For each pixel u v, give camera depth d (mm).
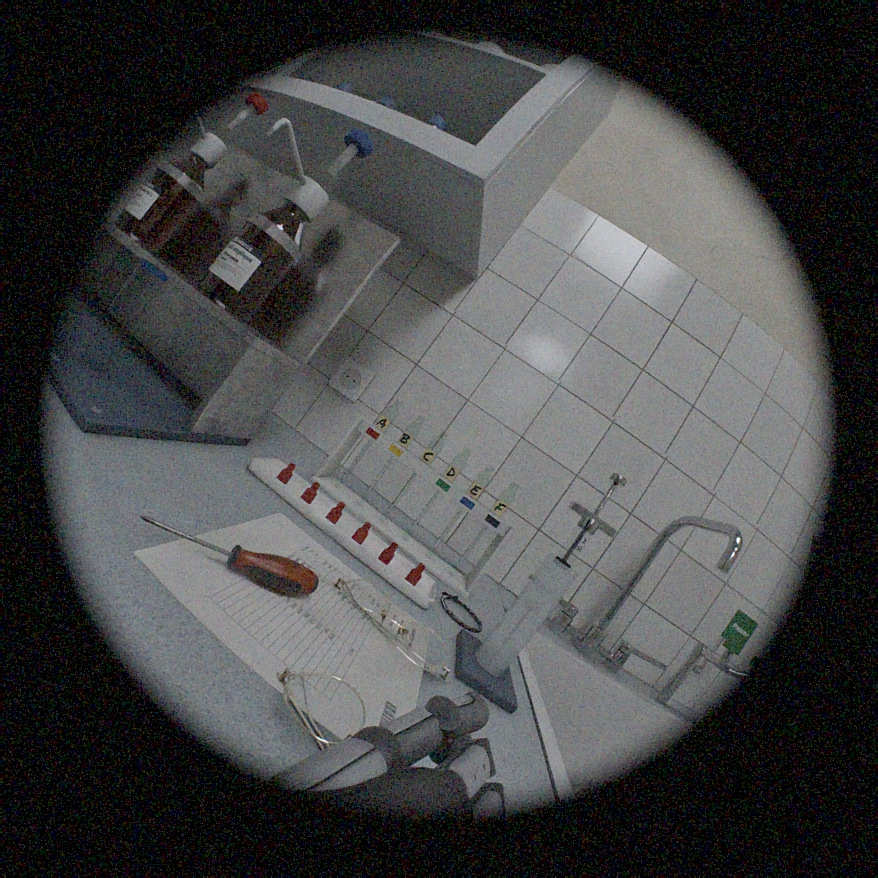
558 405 789
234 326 395
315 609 281
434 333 827
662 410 777
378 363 829
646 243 820
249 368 414
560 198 848
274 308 522
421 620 383
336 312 513
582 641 658
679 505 747
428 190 632
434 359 820
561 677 586
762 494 738
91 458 242
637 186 838
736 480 747
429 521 783
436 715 112
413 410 811
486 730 265
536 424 788
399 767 90
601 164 851
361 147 469
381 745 93
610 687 577
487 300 832
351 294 515
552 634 648
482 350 814
